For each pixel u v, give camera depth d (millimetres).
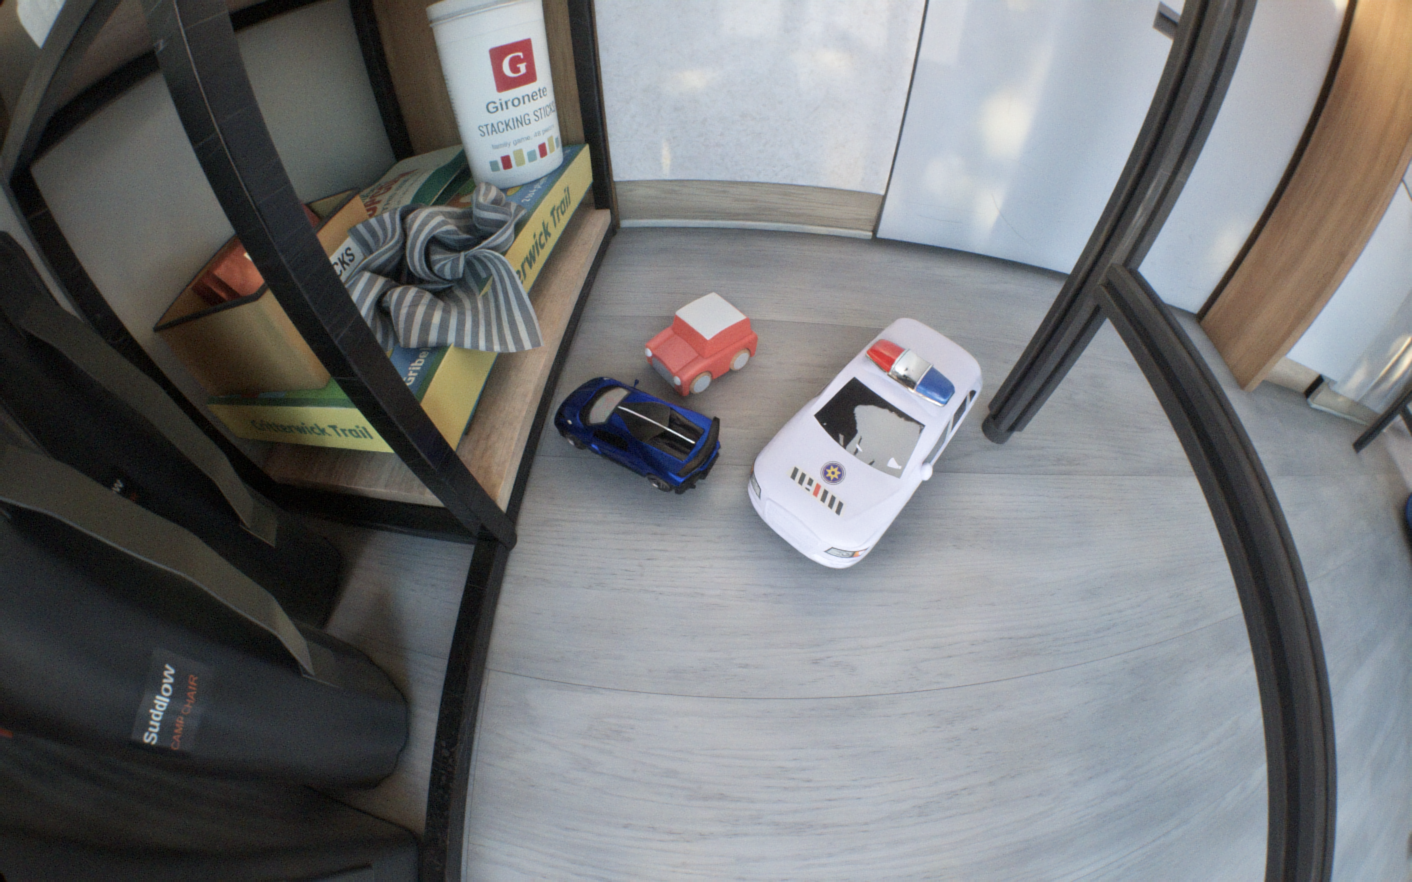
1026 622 298
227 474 179
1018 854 194
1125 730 233
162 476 136
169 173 152
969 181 488
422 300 248
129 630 64
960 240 565
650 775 245
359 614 291
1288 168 271
